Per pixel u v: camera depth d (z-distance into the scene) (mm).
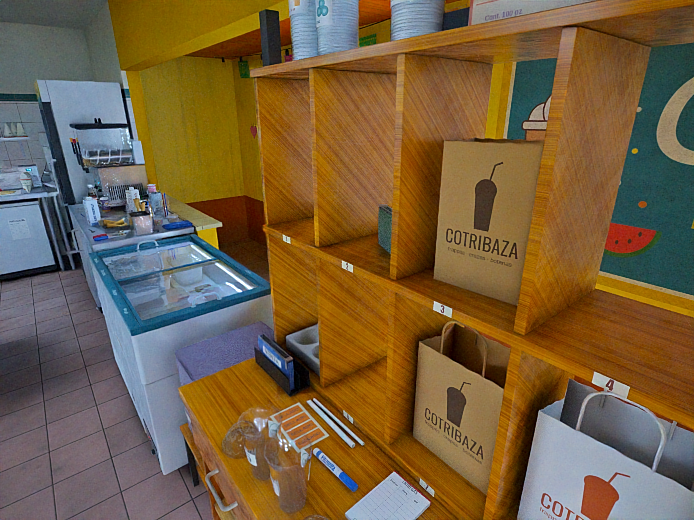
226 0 1743
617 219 1963
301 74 985
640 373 505
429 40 595
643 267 1922
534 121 2172
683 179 1730
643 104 1782
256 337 1708
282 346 1342
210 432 1007
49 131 3386
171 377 1734
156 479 1910
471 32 540
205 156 4939
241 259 4797
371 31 2957
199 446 1168
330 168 945
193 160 4862
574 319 637
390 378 876
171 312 1716
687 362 526
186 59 4516
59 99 3369
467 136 810
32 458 2032
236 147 5156
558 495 675
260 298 1915
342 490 850
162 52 2565
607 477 603
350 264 882
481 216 684
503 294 695
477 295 723
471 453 819
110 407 2383
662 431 534
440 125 749
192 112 4707
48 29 4345
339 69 880
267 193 1157
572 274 648
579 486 641
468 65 753
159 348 1665
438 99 727
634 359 533
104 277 2080
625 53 548
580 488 640
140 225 2638
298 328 1371
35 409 2372
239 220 5458
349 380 1168
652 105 1758
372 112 980
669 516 552
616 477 593
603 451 600
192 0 2023
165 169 4689
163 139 4589
